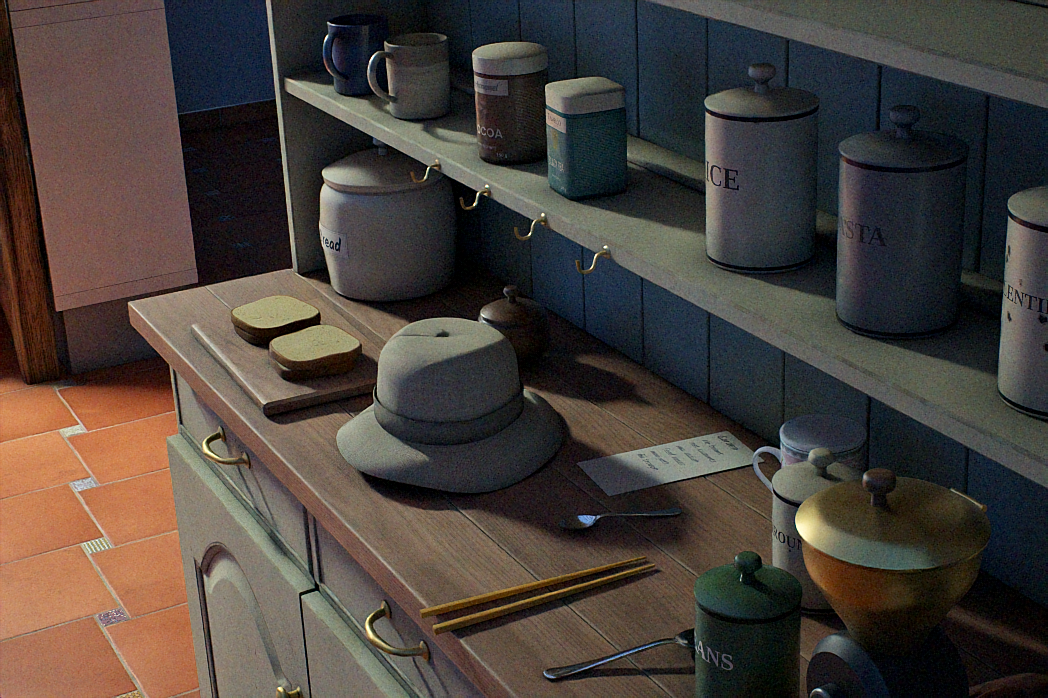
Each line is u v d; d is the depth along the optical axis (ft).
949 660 3.861
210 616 8.390
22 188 14.413
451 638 5.310
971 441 4.222
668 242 5.587
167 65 14.685
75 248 14.802
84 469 13.393
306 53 8.101
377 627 6.391
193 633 8.790
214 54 22.759
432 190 7.926
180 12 22.368
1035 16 4.339
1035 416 4.219
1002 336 4.280
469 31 7.944
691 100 6.405
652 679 5.011
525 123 6.452
